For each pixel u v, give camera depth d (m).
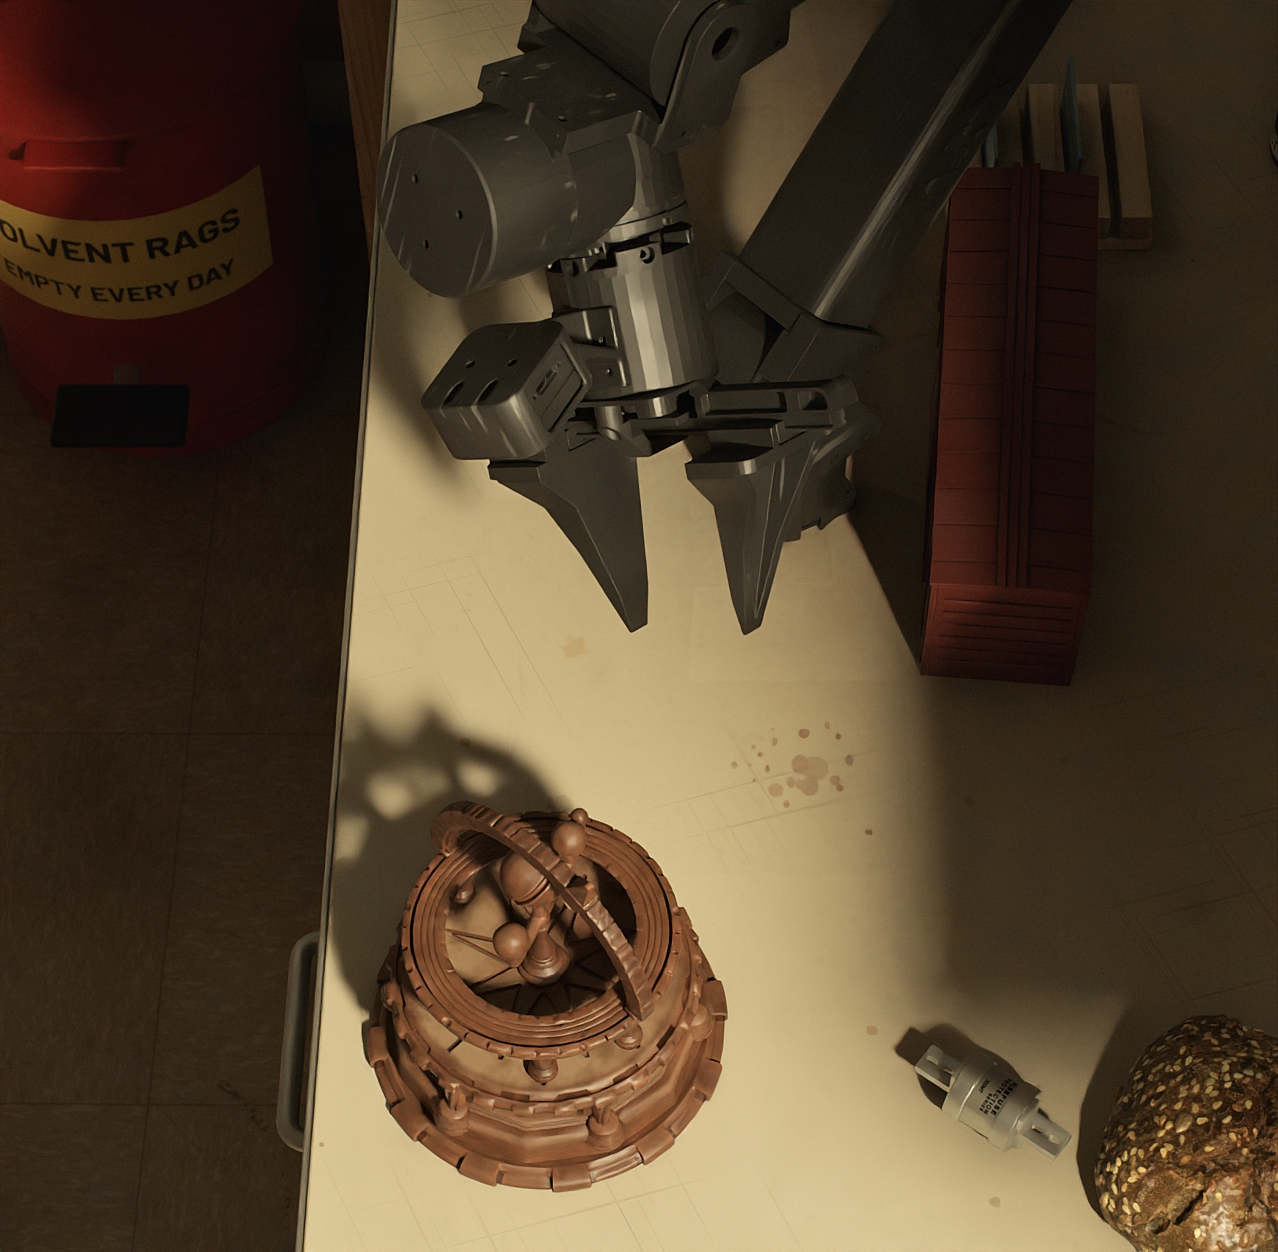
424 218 1.054
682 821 1.291
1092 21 1.552
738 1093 1.219
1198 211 1.478
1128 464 1.393
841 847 1.282
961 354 1.338
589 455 1.162
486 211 1.029
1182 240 1.468
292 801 2.194
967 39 1.207
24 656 2.270
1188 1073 1.179
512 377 1.048
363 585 1.363
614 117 1.051
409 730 1.319
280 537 2.327
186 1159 2.039
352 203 2.519
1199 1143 1.158
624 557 1.171
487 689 1.330
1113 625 1.343
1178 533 1.370
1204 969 1.247
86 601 2.297
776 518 1.135
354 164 2.543
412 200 1.055
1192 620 1.344
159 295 2.211
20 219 2.156
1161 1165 1.161
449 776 1.306
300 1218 1.194
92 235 2.149
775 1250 1.181
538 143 1.045
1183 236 1.470
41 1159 2.041
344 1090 1.223
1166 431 1.403
